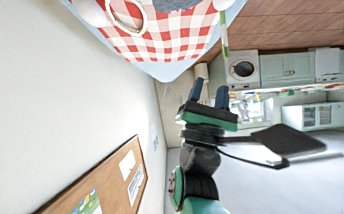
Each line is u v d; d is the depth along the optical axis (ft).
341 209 2.181
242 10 2.408
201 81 0.403
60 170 0.500
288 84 4.514
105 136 0.874
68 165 0.540
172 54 0.983
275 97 6.542
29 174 0.395
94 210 0.613
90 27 0.600
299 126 5.908
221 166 4.076
